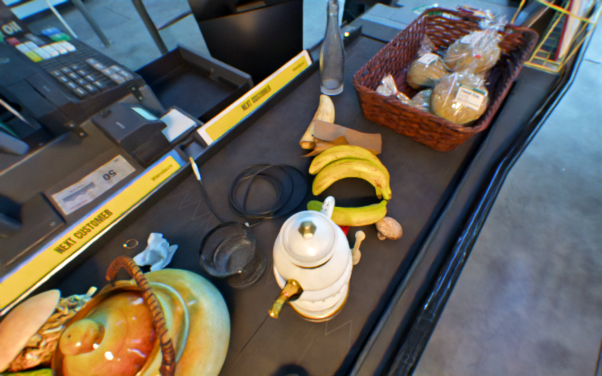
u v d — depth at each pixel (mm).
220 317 317
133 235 472
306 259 210
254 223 466
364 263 422
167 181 505
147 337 248
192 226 475
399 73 676
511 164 486
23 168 493
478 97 453
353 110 620
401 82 655
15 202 510
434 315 355
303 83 687
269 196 501
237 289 411
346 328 373
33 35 677
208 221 479
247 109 604
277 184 516
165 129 604
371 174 442
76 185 540
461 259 393
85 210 507
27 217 496
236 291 409
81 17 2971
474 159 492
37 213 500
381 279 407
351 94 652
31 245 464
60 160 534
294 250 214
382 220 426
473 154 547
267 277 418
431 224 452
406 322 374
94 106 537
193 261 439
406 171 516
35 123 500
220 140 561
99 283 428
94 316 243
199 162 545
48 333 316
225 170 542
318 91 665
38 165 509
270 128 602
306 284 228
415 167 520
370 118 584
